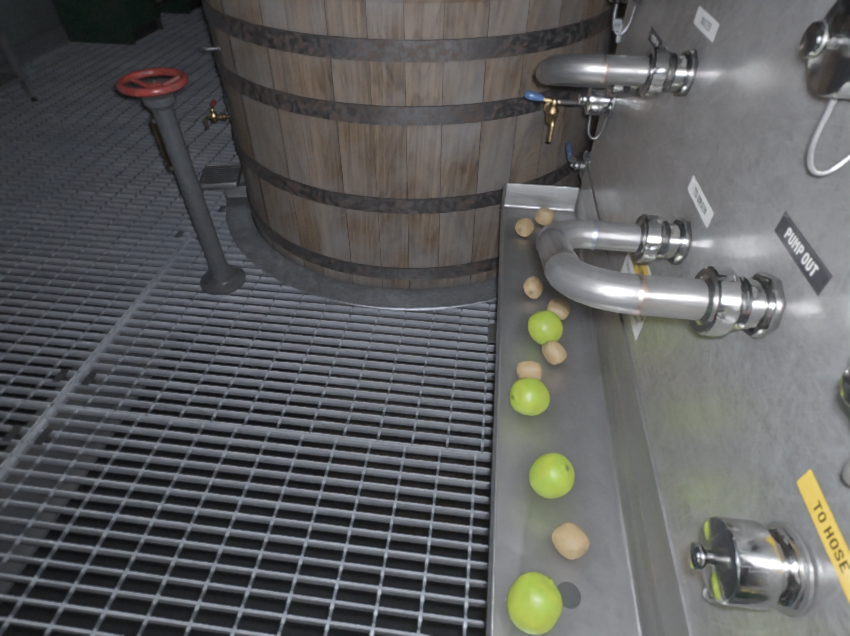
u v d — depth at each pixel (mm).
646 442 713
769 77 491
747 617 446
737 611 462
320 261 1923
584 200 1289
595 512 775
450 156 1575
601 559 725
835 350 370
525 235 1290
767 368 451
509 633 657
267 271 1982
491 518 738
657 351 714
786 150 452
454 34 1346
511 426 887
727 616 478
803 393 400
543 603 623
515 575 708
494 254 1892
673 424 638
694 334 602
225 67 1688
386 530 3310
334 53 1386
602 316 1007
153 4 4224
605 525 761
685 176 672
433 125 1502
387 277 1879
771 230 464
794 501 399
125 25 3982
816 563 369
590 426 889
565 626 663
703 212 607
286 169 1727
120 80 1408
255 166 1849
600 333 1011
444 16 1314
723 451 512
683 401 615
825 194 396
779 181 458
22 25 3709
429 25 1323
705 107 629
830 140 396
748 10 544
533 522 763
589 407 918
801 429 398
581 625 664
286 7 1356
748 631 443
